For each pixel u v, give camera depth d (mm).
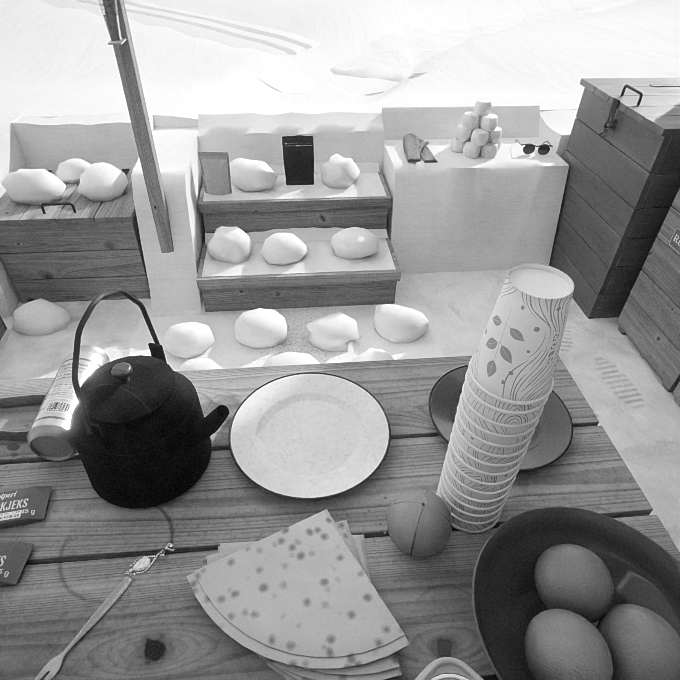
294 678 501
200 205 2122
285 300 2118
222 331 2027
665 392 1814
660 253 1802
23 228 1928
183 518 629
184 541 607
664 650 446
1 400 747
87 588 564
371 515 636
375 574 581
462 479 572
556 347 448
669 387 1791
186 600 556
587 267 2109
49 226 1933
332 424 737
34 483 662
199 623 539
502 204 2254
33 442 660
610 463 700
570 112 2419
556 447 699
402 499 579
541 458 685
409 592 566
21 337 1980
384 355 1792
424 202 2219
